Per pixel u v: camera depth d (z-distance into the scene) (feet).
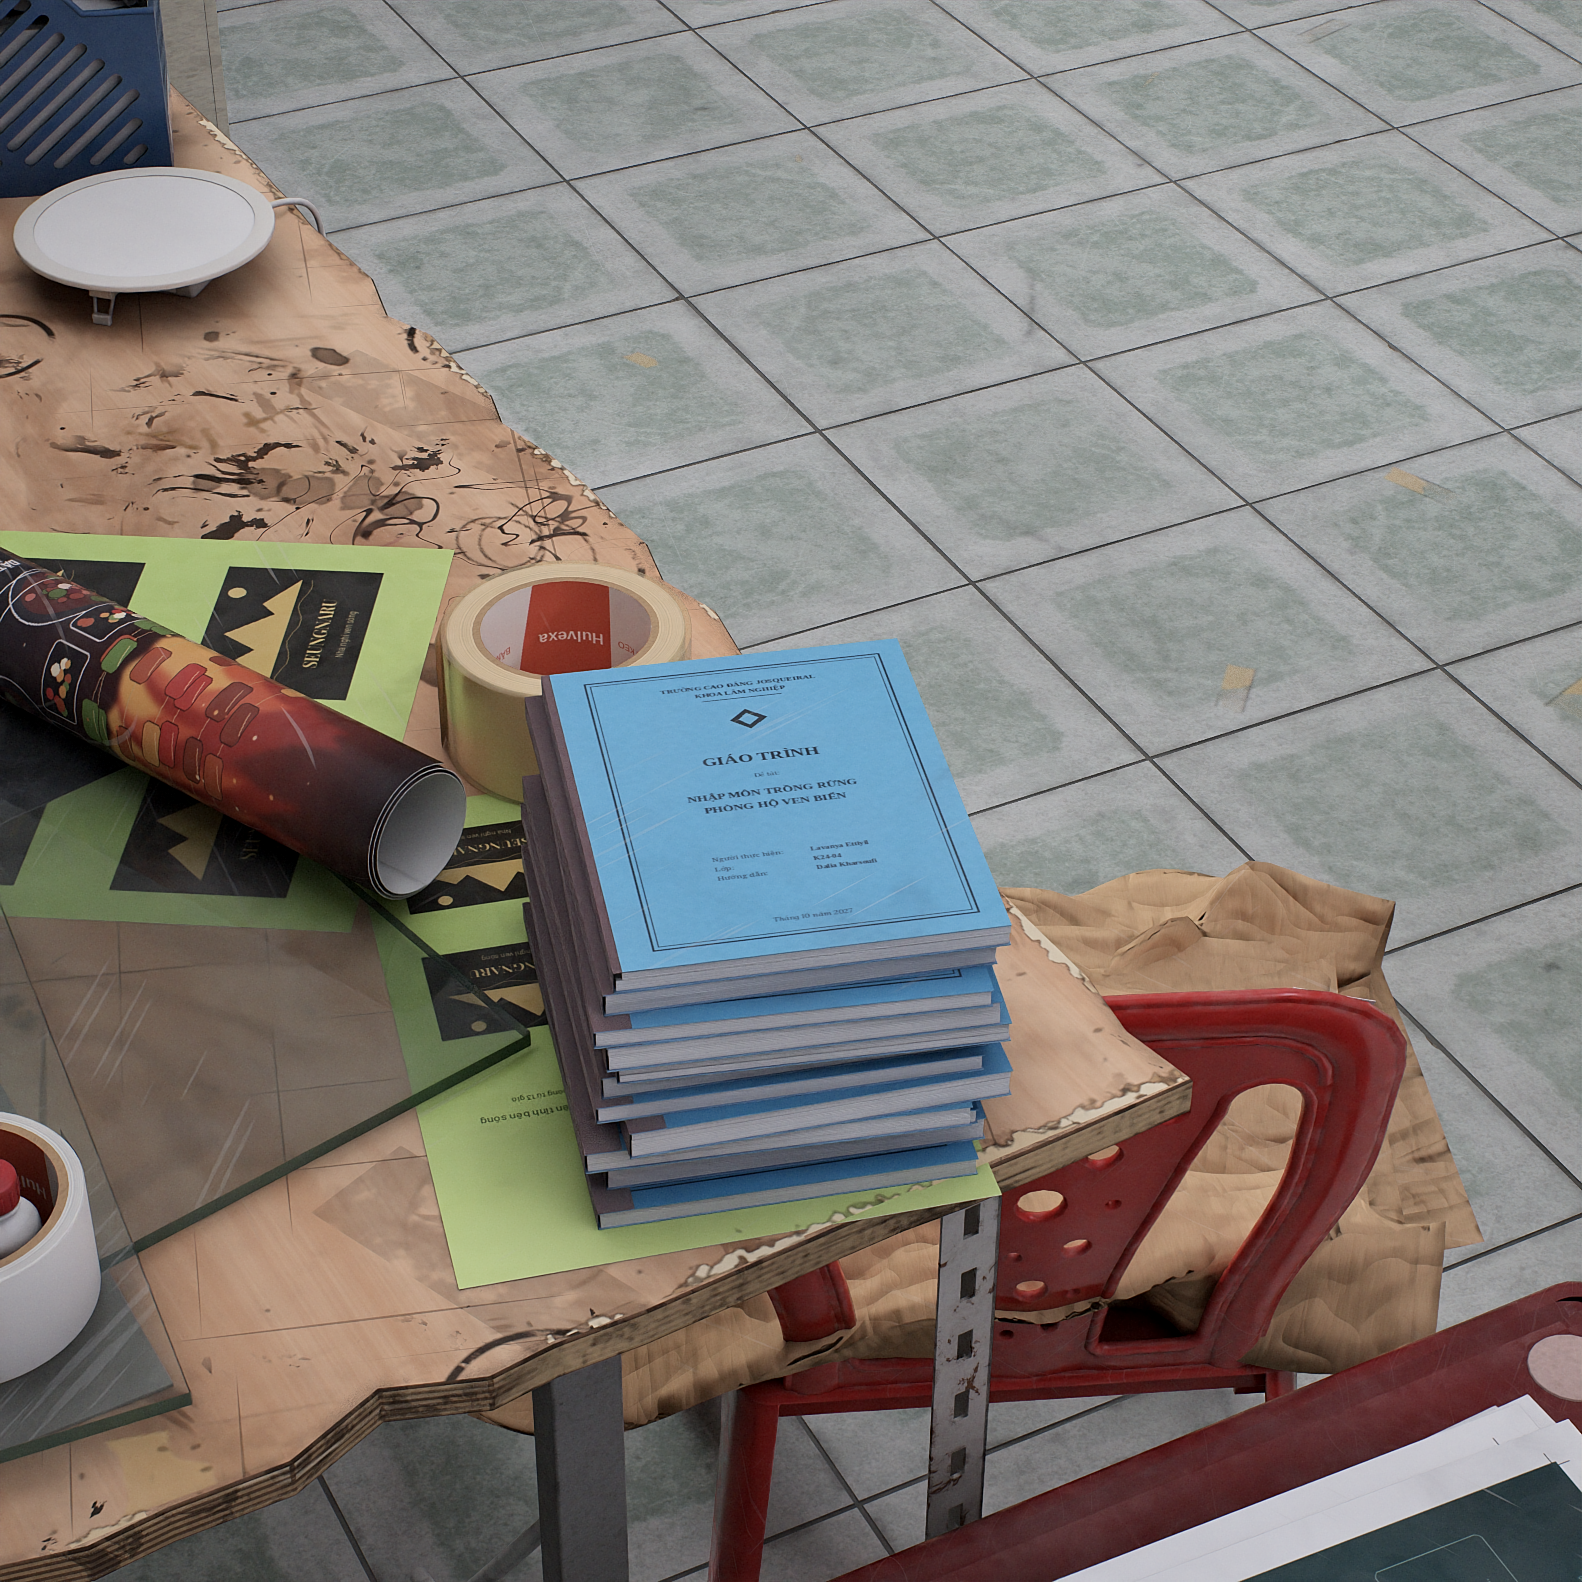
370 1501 6.838
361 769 4.396
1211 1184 5.812
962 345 10.804
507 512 5.345
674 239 11.391
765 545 9.815
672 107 12.241
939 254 11.317
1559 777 8.907
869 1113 4.007
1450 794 8.841
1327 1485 4.556
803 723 4.233
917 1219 4.100
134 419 5.574
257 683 4.552
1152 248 11.364
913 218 11.538
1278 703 9.176
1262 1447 4.832
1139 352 10.775
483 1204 4.051
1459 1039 8.037
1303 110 12.260
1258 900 6.495
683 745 4.192
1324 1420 4.875
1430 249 11.372
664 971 3.844
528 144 11.987
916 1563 4.643
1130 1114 4.213
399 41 12.695
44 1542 3.622
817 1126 3.995
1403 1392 4.922
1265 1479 4.783
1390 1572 4.433
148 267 5.796
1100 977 6.337
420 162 11.856
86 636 4.648
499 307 10.988
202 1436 3.748
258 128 12.070
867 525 9.909
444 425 5.566
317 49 12.630
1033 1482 6.892
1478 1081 7.915
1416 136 12.088
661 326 10.892
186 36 10.164
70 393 5.643
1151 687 9.234
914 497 10.040
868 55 12.625
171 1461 3.717
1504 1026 8.077
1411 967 8.256
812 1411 5.877
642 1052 3.874
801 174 11.802
